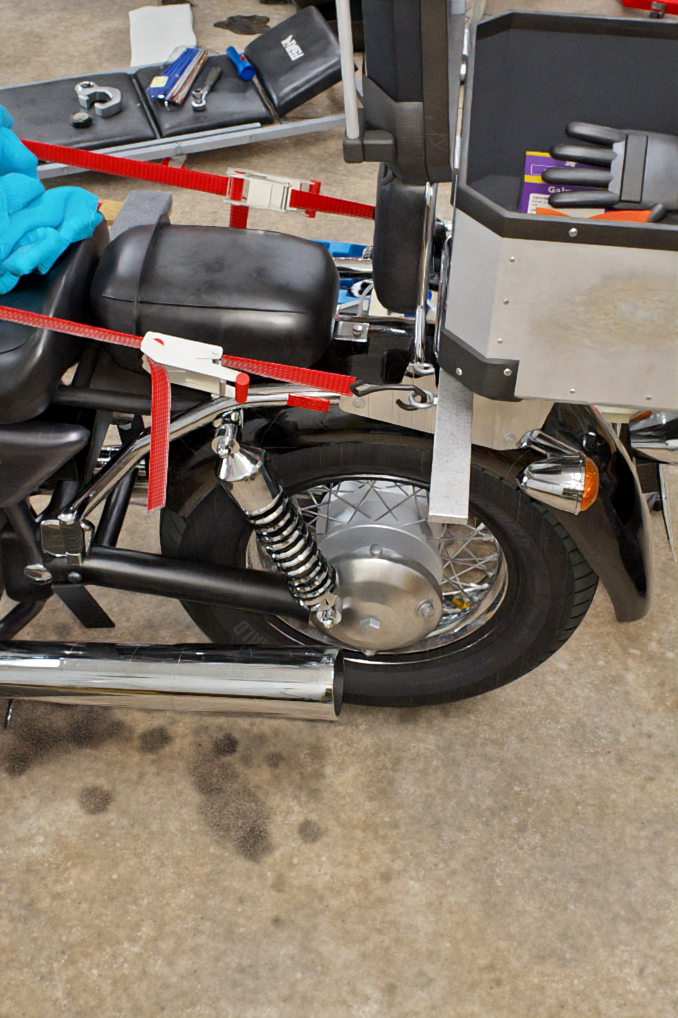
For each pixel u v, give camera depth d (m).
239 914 1.829
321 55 3.215
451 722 2.055
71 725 2.061
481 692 1.968
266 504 1.554
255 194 1.660
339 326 1.599
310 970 1.770
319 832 1.919
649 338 1.285
